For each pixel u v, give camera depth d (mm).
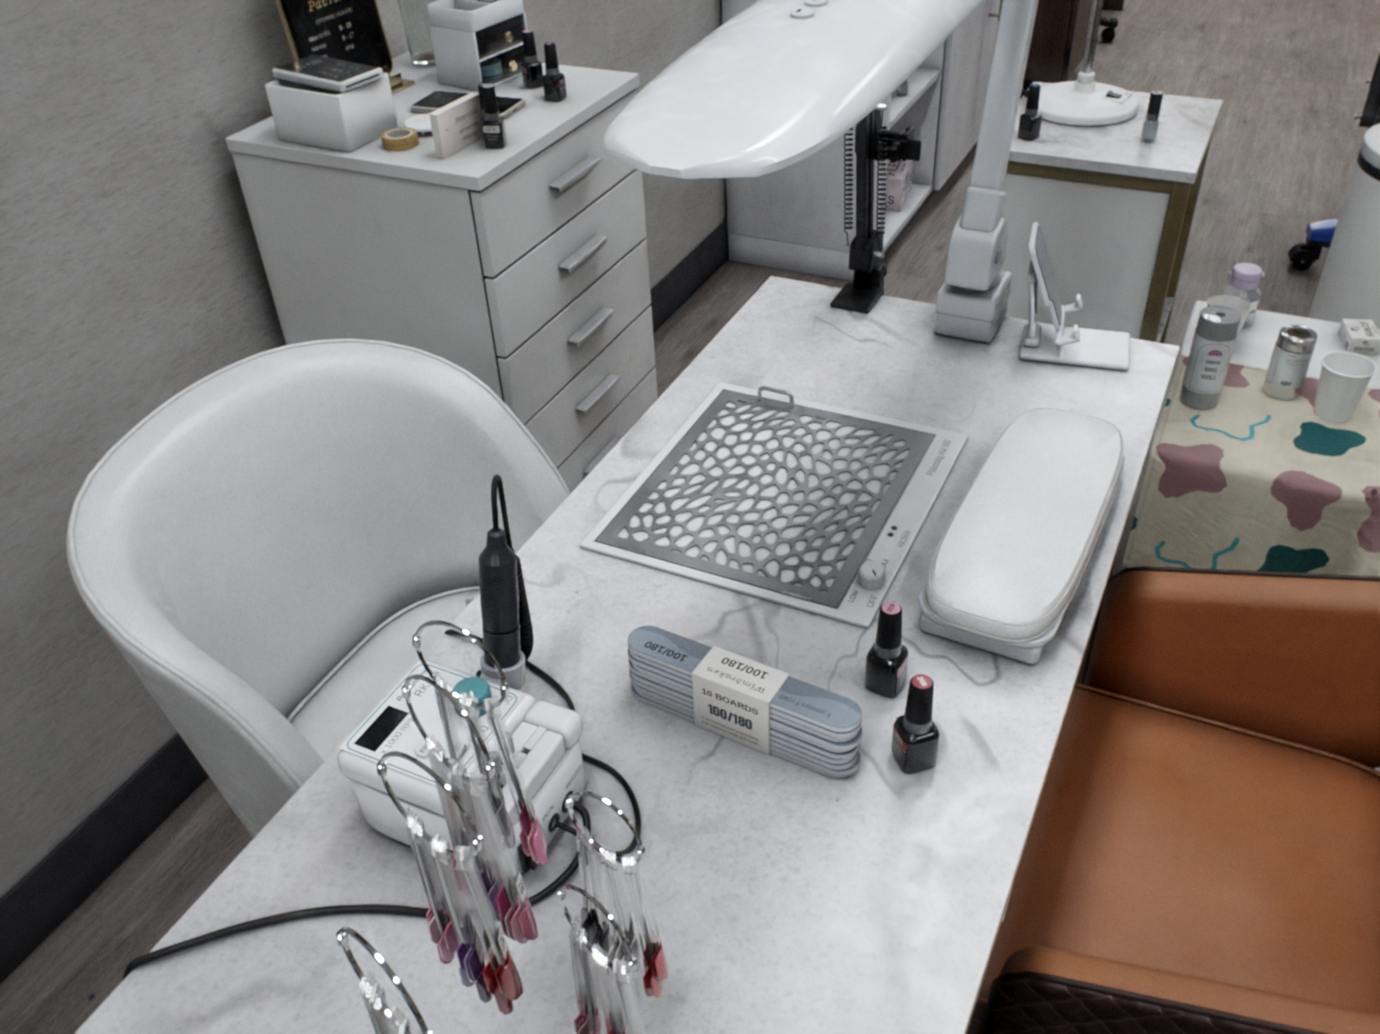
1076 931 1067
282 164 1556
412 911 726
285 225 1619
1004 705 845
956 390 1181
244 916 734
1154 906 1078
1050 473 982
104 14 1403
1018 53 1134
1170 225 1646
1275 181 3522
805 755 798
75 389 1489
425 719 761
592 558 997
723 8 2858
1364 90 4103
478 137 1518
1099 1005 876
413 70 1770
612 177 1721
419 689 782
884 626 823
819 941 703
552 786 742
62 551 1529
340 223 1571
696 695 822
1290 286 3000
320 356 1327
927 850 751
